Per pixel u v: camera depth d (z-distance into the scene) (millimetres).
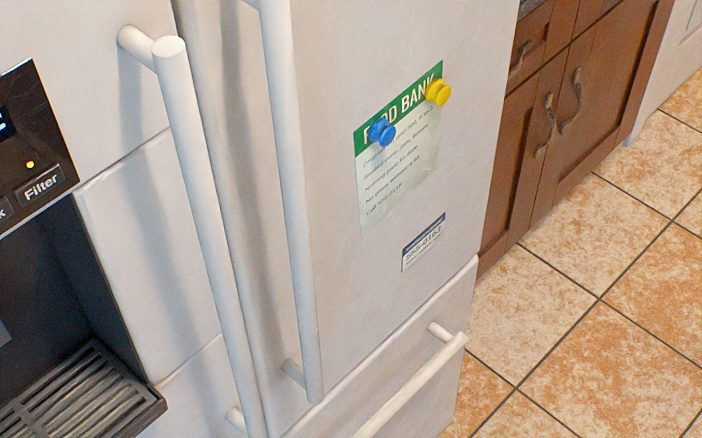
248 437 1012
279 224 883
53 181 614
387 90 895
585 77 1855
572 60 1724
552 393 1974
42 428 845
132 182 683
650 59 2091
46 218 752
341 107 848
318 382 1023
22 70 547
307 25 738
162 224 741
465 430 1922
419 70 922
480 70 1029
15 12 523
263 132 776
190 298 836
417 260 1208
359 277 1097
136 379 875
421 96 955
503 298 2133
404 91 922
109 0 570
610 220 2275
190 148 618
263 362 1029
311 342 950
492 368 2016
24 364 864
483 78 1047
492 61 1039
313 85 793
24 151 584
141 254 742
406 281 1221
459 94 1023
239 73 707
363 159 936
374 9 799
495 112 1128
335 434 1347
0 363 837
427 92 952
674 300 2120
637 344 2047
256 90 735
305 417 1230
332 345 1151
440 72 957
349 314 1137
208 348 914
